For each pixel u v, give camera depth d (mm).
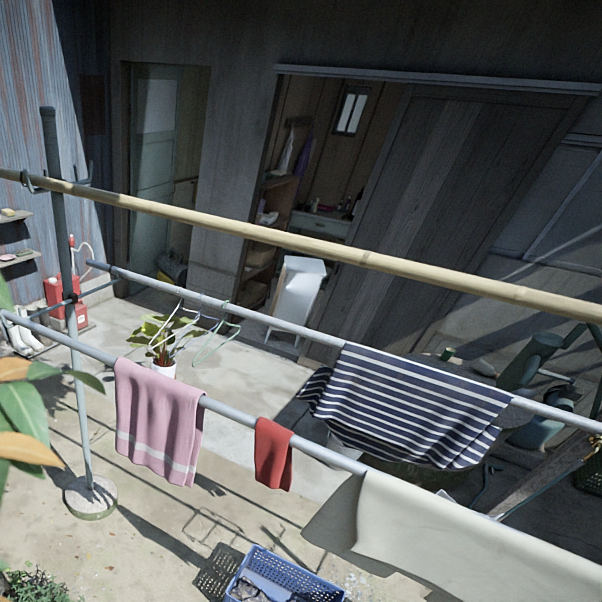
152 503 2447
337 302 3192
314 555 2241
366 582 2138
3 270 3266
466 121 2221
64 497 2444
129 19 2872
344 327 3277
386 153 2485
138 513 2386
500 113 2136
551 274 2416
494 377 2511
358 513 894
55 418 2976
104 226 3918
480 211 2406
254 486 2592
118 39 2989
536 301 648
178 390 996
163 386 1016
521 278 2504
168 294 4703
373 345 3232
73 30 2791
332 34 2337
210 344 3904
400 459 1380
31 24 2560
